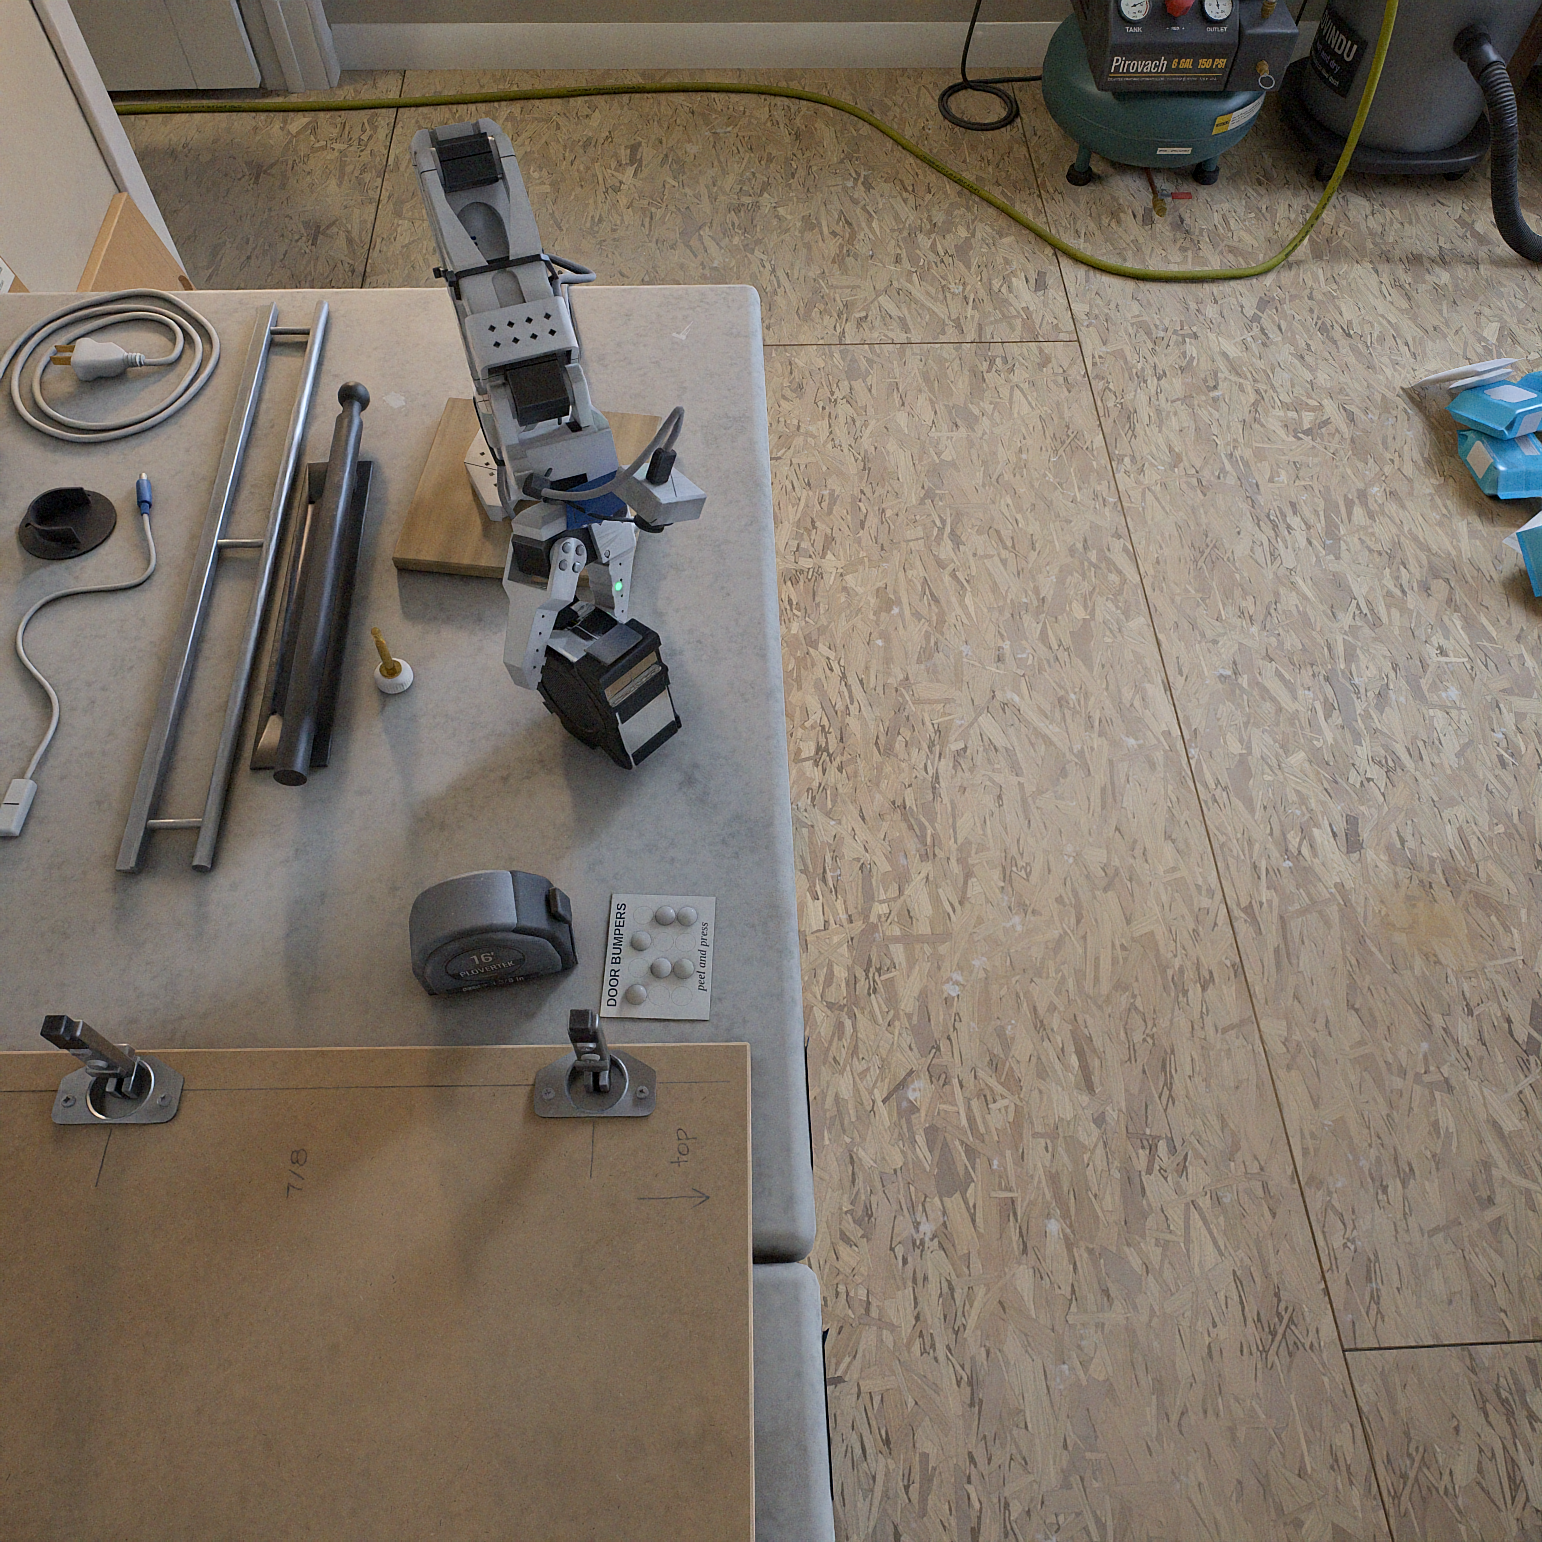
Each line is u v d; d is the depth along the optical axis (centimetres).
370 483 89.1
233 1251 59.8
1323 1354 128.2
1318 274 221.9
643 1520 54.3
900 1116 140.3
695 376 95.9
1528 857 159.8
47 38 140.7
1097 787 163.9
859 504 189.9
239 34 232.5
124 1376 56.9
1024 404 202.4
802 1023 69.4
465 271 66.6
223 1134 62.7
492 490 85.4
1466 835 161.3
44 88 139.7
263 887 72.1
